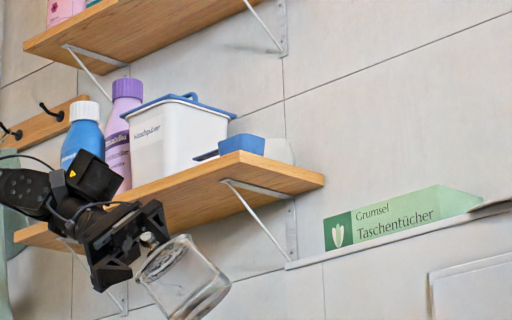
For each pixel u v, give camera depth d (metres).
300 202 2.040
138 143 2.102
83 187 1.717
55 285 2.448
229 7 2.255
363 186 1.953
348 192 1.972
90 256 1.648
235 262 2.109
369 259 1.682
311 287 1.742
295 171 1.965
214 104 2.258
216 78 2.274
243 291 2.077
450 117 1.868
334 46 2.082
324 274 1.731
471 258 1.566
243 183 1.967
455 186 1.827
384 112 1.964
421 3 1.971
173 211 2.103
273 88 2.159
